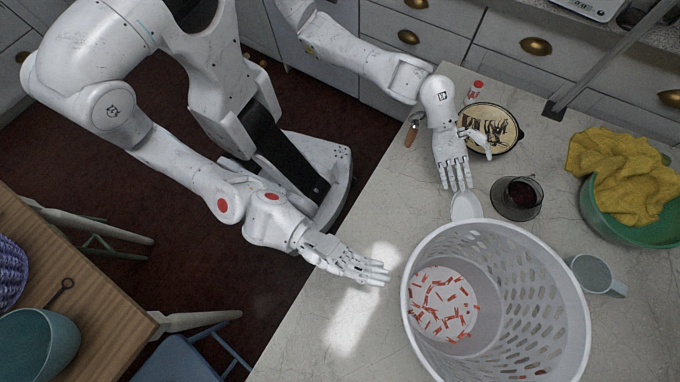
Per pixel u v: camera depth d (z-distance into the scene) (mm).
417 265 644
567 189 805
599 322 684
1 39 1688
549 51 885
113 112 442
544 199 800
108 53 393
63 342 629
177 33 467
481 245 766
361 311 727
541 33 863
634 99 866
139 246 1582
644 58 754
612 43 766
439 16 1000
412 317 713
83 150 1838
